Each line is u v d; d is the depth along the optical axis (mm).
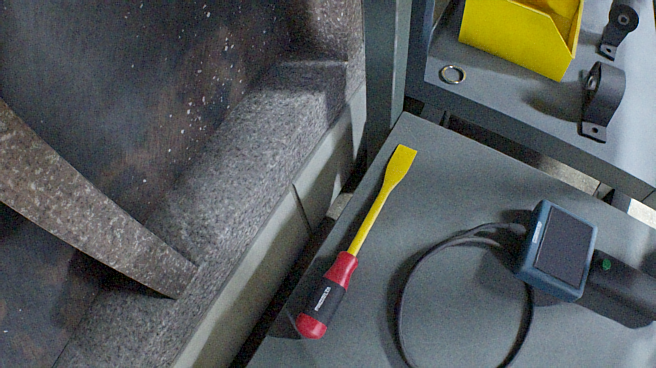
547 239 380
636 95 583
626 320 355
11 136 144
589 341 352
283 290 610
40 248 267
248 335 563
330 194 636
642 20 691
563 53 553
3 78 191
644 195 470
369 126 527
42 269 275
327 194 622
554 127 560
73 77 244
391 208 450
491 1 556
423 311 389
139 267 275
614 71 502
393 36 369
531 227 395
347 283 392
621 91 496
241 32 401
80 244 211
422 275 409
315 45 480
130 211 361
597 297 374
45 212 178
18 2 178
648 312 337
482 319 379
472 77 618
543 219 393
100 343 325
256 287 514
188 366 416
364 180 470
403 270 413
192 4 320
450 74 623
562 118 567
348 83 516
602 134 541
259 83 470
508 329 371
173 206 394
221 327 461
